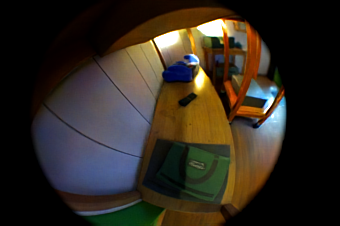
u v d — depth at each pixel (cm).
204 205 12.2
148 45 64.2
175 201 18.5
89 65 18.0
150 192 24.7
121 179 25.6
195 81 60.2
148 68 60.8
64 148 9.8
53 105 8.1
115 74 30.3
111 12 5.3
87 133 18.2
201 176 18.9
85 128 17.8
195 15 8.1
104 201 9.9
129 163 32.8
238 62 57.7
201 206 12.5
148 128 53.5
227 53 31.9
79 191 7.6
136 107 43.8
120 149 29.9
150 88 61.4
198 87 54.2
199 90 51.9
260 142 22.3
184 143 32.7
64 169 7.2
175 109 50.8
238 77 36.2
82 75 16.3
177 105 52.2
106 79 26.0
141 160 41.8
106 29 9.7
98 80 22.6
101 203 8.5
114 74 29.7
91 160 17.1
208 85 50.9
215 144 25.9
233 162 18.2
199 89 52.5
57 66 5.5
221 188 13.1
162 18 9.3
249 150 27.2
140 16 7.8
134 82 43.3
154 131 47.1
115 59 29.3
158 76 81.0
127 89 37.8
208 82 52.8
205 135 32.5
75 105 15.1
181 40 67.9
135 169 35.6
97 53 16.0
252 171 15.9
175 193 19.6
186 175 21.3
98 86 22.9
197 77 62.6
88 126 18.9
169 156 29.3
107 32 10.6
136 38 21.4
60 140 9.2
